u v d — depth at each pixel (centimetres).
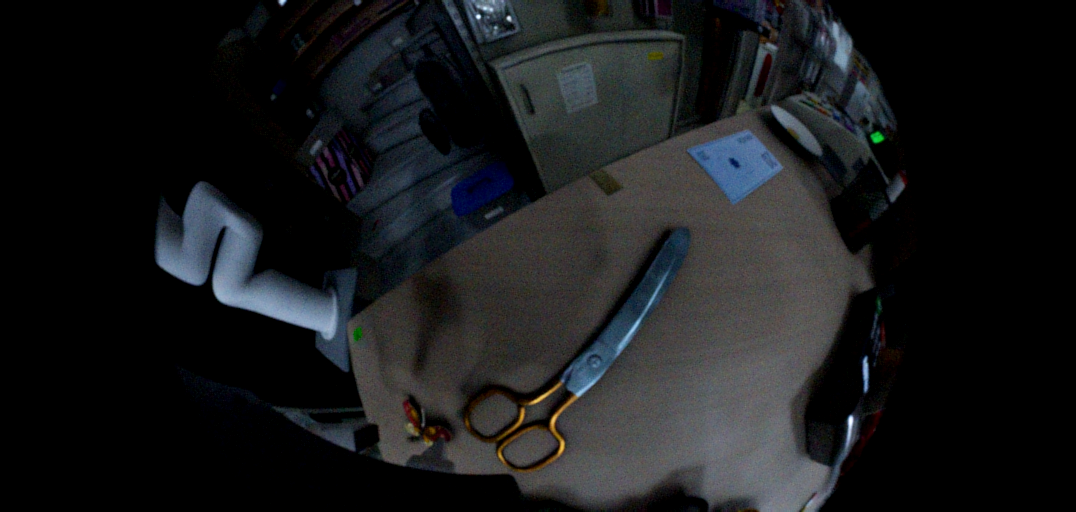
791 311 7.2
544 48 46.5
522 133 74.9
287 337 99.1
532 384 11.4
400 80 75.0
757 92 94.9
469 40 42.2
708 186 13.2
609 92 69.2
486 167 106.4
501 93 63.0
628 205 14.4
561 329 12.4
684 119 120.5
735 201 12.0
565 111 72.3
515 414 10.8
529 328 12.9
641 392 9.6
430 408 11.8
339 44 44.1
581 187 15.9
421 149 96.6
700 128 15.6
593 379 10.1
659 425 8.2
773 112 11.6
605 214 14.6
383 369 14.0
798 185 9.7
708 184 13.2
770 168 11.5
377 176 103.9
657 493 5.5
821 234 7.1
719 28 40.7
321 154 70.2
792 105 9.4
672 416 8.2
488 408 11.2
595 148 95.8
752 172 12.1
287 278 19.9
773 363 6.6
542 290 13.6
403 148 106.7
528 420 10.4
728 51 52.1
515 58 46.8
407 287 16.5
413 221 120.6
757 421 5.2
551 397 10.8
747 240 10.7
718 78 78.1
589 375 10.3
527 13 38.9
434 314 14.9
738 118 14.9
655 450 7.4
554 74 56.5
